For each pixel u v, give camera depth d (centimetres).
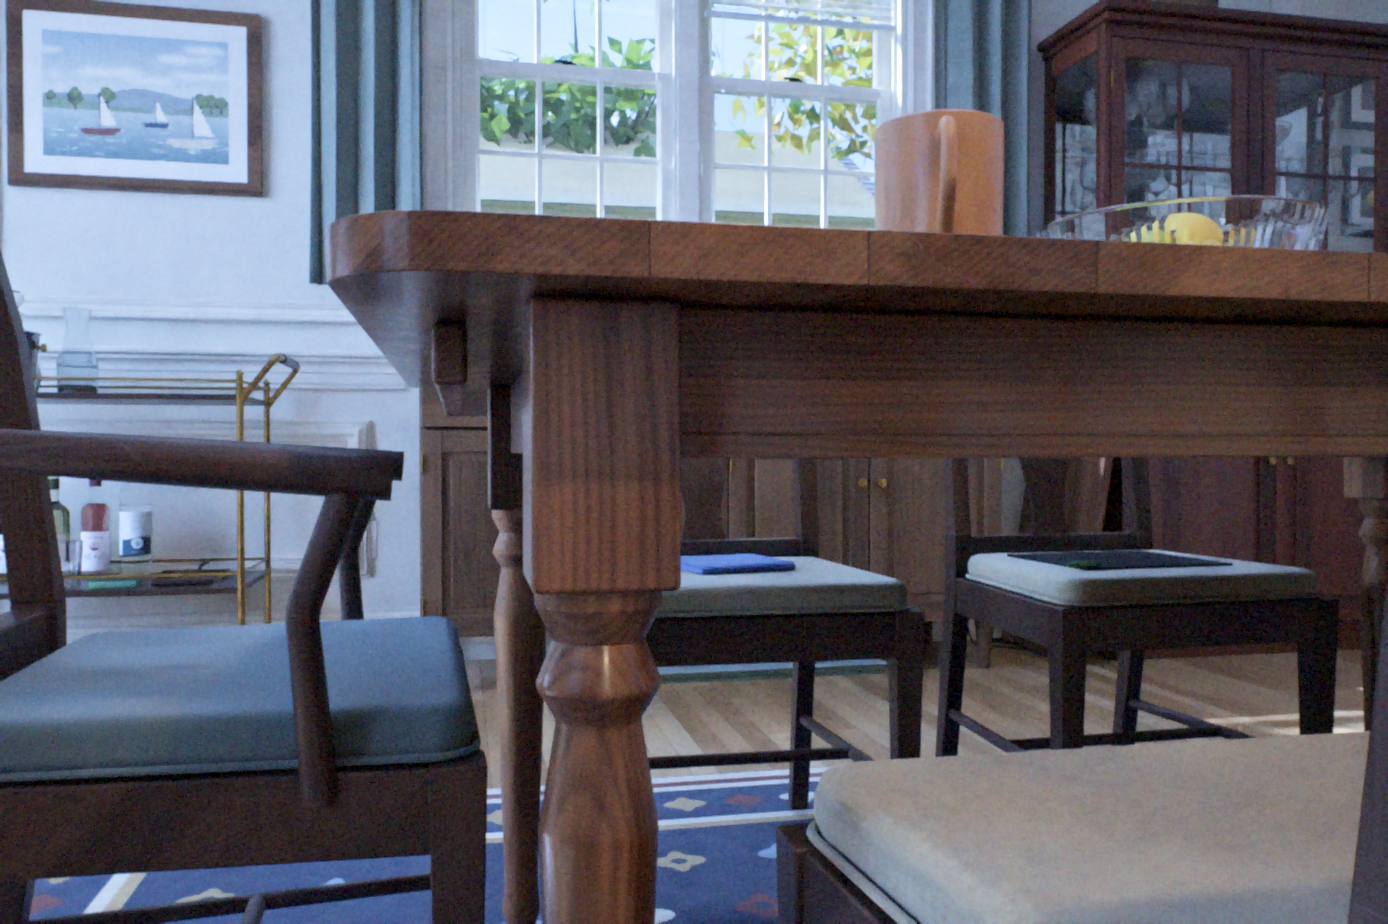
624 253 50.9
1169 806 55.8
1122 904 43.8
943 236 54.3
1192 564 169.3
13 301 107.7
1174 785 59.3
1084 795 57.6
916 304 60.4
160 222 318.5
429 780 76.8
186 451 70.6
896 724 151.2
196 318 318.5
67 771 73.8
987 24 364.5
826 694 290.0
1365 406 69.9
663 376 57.5
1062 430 65.3
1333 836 51.5
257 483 71.9
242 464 71.3
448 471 287.6
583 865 57.8
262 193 324.3
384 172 323.5
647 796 59.8
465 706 80.4
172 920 111.8
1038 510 199.2
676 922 149.0
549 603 58.2
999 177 67.8
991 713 269.1
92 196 314.5
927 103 367.6
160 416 319.2
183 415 320.6
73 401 287.4
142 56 315.5
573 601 57.5
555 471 56.3
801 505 189.0
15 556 106.1
